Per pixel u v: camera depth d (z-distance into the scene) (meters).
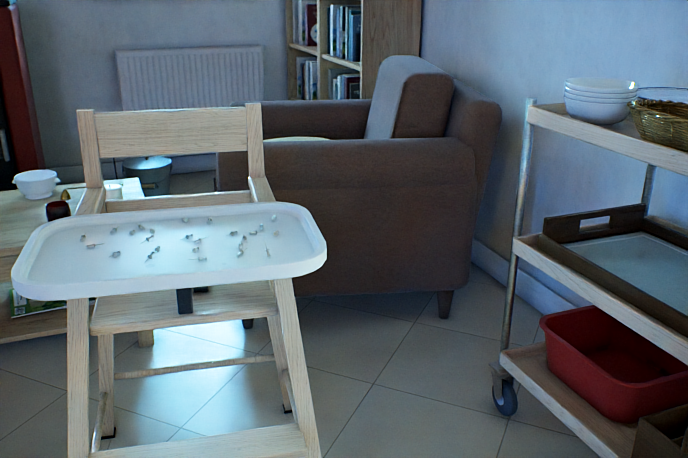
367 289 2.158
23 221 2.013
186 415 1.802
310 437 1.266
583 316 1.756
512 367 1.699
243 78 3.746
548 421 1.783
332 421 1.780
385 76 2.381
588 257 1.556
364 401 1.863
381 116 2.341
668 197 1.770
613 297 1.330
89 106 3.623
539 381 1.667
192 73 3.629
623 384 1.437
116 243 1.055
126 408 1.829
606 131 1.278
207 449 1.211
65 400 1.862
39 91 3.506
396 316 2.319
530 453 1.665
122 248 1.036
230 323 2.269
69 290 0.892
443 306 2.276
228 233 1.096
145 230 1.108
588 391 1.563
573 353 1.559
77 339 1.135
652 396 1.482
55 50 3.465
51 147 3.626
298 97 3.941
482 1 2.460
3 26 2.824
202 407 1.835
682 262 1.533
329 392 1.902
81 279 0.901
